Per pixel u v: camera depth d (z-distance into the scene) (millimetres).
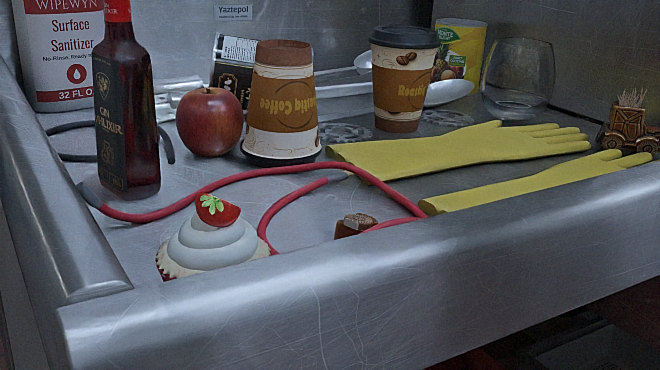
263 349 296
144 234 477
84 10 731
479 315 378
